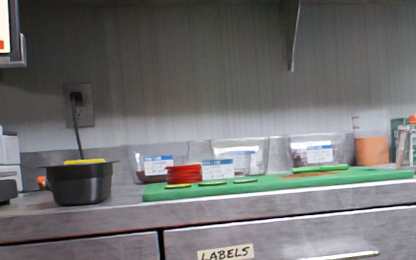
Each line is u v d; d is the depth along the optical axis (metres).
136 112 1.604
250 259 0.931
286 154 1.677
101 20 1.571
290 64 1.662
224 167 1.280
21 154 1.498
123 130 1.597
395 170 1.086
